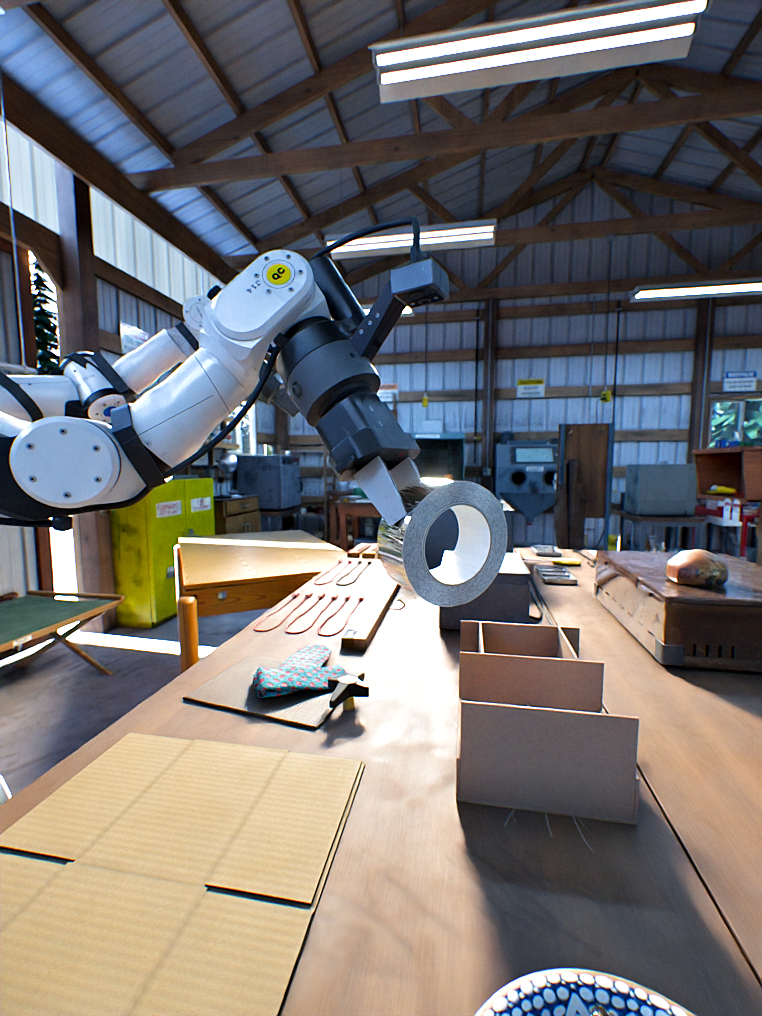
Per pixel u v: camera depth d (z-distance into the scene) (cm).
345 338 44.6
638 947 34.3
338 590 133.6
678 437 577.1
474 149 313.0
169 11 260.2
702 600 78.8
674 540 580.6
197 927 35.2
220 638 324.8
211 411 45.1
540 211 583.9
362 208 470.3
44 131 277.3
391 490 41.3
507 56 180.5
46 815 46.5
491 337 593.5
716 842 43.9
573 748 46.4
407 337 630.6
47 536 312.2
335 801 48.4
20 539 299.1
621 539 434.0
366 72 322.0
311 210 482.0
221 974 31.9
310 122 374.3
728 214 409.8
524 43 178.4
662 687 74.7
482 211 592.6
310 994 31.3
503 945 34.5
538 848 43.3
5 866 40.6
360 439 40.2
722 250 551.2
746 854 42.6
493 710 47.6
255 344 42.6
